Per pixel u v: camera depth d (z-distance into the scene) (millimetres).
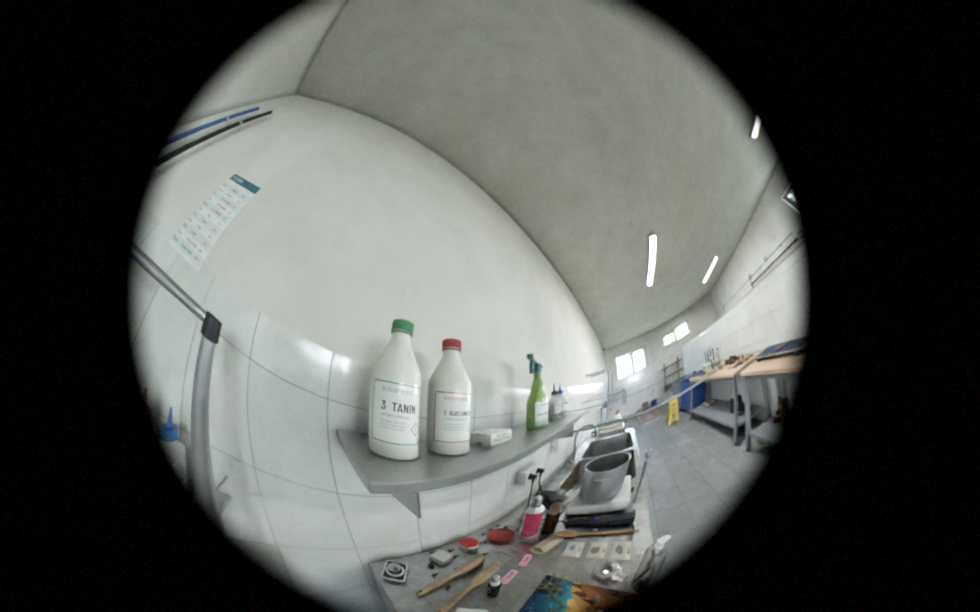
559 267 1873
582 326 2226
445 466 175
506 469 452
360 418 264
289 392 168
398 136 700
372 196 473
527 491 451
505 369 656
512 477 448
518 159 949
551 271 1716
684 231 821
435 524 167
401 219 539
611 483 183
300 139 215
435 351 473
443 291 571
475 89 480
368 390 307
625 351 4586
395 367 238
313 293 283
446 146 888
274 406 122
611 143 582
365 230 427
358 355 323
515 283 963
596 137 601
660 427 1097
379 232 462
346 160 409
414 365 264
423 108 600
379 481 88
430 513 195
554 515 165
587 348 2151
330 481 114
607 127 473
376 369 236
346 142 412
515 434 419
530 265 1263
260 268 172
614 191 950
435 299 537
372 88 335
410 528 120
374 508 127
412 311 466
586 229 1382
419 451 234
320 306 289
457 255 685
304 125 202
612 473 216
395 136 679
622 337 4181
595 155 743
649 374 3384
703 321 1715
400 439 186
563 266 1853
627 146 520
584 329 2311
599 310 2687
